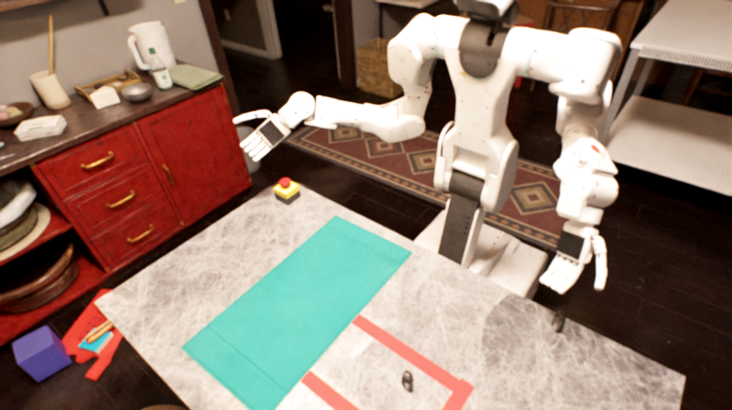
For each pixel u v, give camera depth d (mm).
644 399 890
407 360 983
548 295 1981
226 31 4872
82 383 1732
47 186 1716
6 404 1676
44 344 1691
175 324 1089
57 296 1977
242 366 986
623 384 917
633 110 2889
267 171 2902
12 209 1673
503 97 1041
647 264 2104
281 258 1259
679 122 2736
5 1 1658
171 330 1075
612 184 917
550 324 1042
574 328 1031
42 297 1911
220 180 2440
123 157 1925
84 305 2051
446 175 1291
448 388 926
